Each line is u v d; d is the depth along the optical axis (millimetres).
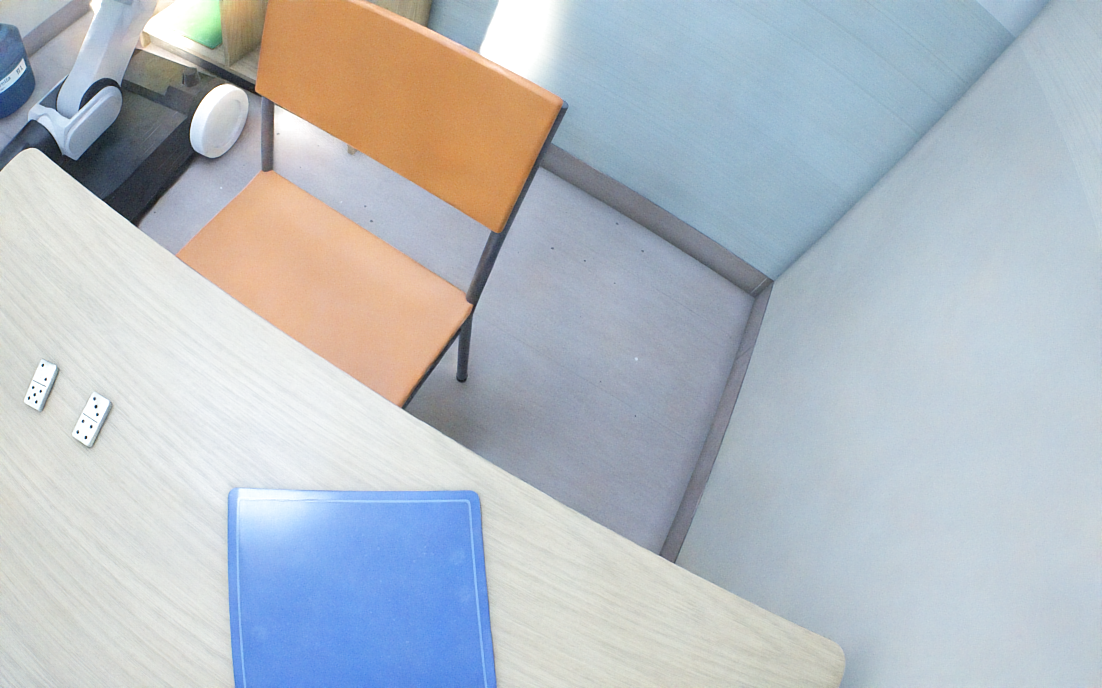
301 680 395
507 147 674
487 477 518
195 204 1330
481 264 841
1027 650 335
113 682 341
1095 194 477
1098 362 406
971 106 884
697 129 1356
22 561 349
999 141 746
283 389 497
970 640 407
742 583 895
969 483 532
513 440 1323
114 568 384
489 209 743
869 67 1013
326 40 660
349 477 483
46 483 387
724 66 1186
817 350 1120
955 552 498
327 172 1479
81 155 1105
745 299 1691
